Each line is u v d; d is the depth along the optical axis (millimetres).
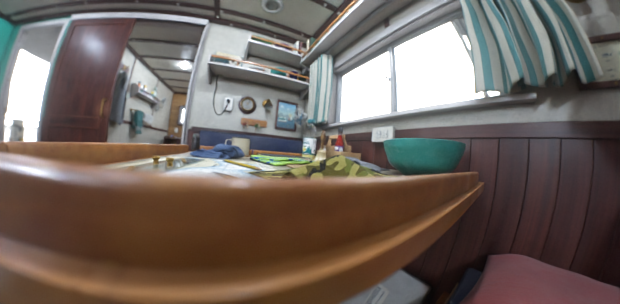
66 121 583
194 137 654
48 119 478
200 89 1141
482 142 318
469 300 122
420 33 549
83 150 106
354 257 56
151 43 1261
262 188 51
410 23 518
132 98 1578
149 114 2130
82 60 598
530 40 136
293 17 1111
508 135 245
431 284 379
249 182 51
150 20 854
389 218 81
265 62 1362
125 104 1341
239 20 1139
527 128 196
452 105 380
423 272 421
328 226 62
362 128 820
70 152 86
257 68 1136
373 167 499
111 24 672
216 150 467
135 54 1360
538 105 166
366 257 56
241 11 1032
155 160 198
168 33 1168
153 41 1223
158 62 1700
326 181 65
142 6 742
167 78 2268
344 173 207
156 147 320
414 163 327
